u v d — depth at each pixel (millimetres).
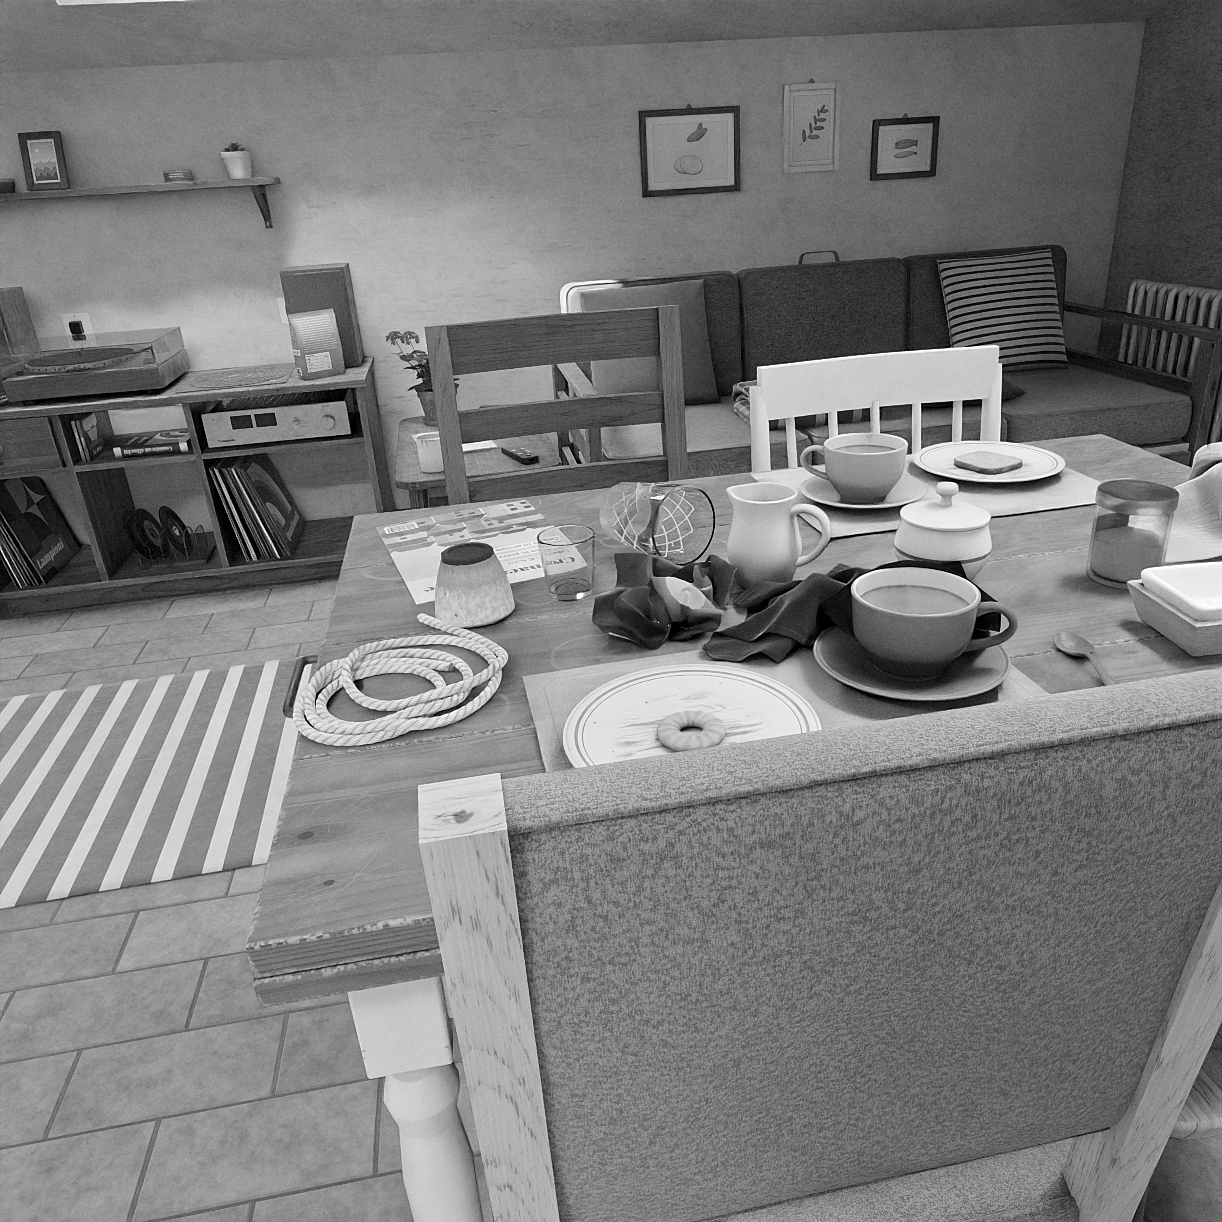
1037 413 2777
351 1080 1340
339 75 2897
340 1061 1369
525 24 2818
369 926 559
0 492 2854
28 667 2612
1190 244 3173
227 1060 1382
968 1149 573
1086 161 3402
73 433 2807
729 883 410
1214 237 3071
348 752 735
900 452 1119
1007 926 461
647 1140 497
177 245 3003
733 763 401
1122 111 3354
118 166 2891
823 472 1183
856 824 408
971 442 1336
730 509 1201
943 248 3437
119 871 1779
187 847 1834
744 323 3223
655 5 2798
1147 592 826
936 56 3174
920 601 802
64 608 2969
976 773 413
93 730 2265
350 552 1139
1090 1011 519
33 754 2181
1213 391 2821
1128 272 3479
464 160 3050
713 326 3199
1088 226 3499
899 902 434
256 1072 1360
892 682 756
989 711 425
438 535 1165
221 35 2692
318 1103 1308
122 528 3097
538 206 3143
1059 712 423
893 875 425
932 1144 561
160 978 1535
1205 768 436
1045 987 495
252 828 1877
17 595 2898
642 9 2811
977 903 448
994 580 956
